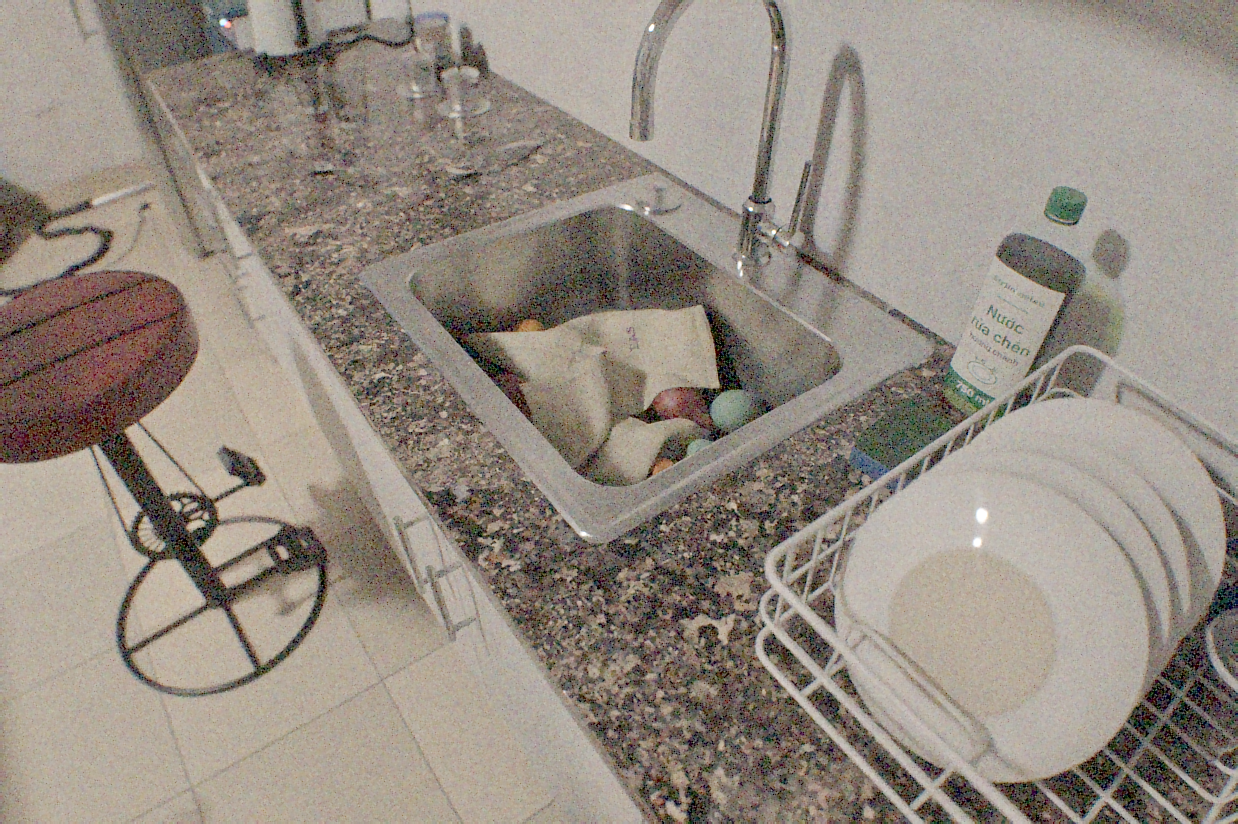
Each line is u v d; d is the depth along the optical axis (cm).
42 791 123.6
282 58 144.4
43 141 263.8
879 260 87.8
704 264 96.1
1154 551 40.7
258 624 151.6
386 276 90.5
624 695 53.3
